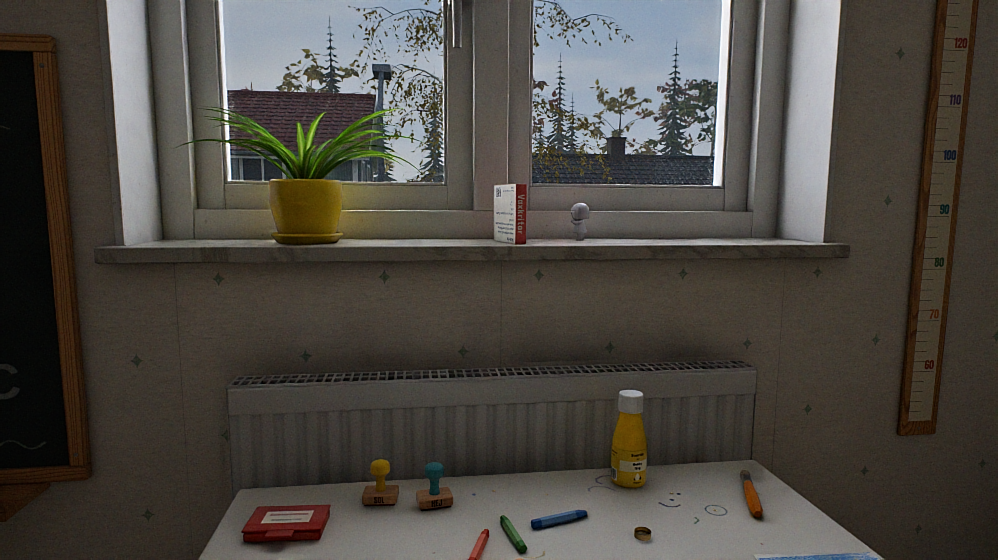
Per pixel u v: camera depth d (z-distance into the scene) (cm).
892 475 125.2
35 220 95.6
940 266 119.3
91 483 103.2
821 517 85.2
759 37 126.4
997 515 130.2
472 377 101.4
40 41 91.9
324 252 99.8
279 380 99.1
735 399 108.4
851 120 114.0
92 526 104.1
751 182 130.1
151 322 101.2
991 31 115.7
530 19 121.2
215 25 113.4
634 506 88.0
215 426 104.9
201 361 103.2
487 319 109.2
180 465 104.9
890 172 116.5
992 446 127.8
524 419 103.2
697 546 77.9
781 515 85.7
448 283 107.3
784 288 116.5
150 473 104.3
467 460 103.1
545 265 109.4
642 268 112.0
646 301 112.9
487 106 119.1
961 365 124.2
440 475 86.4
